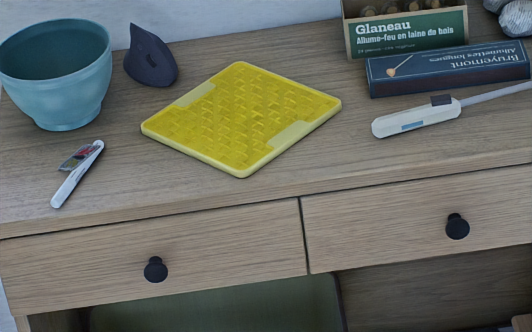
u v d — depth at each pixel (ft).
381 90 6.743
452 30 6.946
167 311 8.161
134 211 6.358
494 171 6.376
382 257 6.596
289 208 6.410
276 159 6.482
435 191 6.413
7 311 8.364
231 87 6.950
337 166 6.384
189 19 7.402
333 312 8.159
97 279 6.555
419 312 8.478
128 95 7.051
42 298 6.594
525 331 8.116
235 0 7.360
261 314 8.211
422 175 6.357
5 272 6.498
